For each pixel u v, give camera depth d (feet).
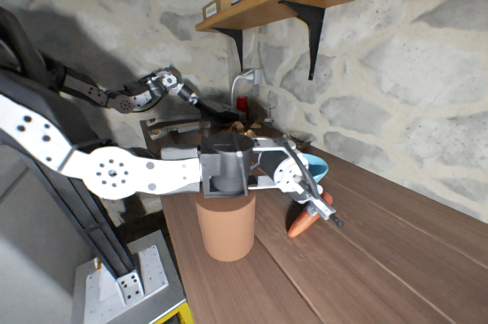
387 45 1.507
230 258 1.012
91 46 2.773
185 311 2.083
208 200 0.889
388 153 1.716
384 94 1.617
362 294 0.890
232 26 2.804
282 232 1.212
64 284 2.331
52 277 2.166
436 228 1.246
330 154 2.243
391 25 1.452
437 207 1.427
